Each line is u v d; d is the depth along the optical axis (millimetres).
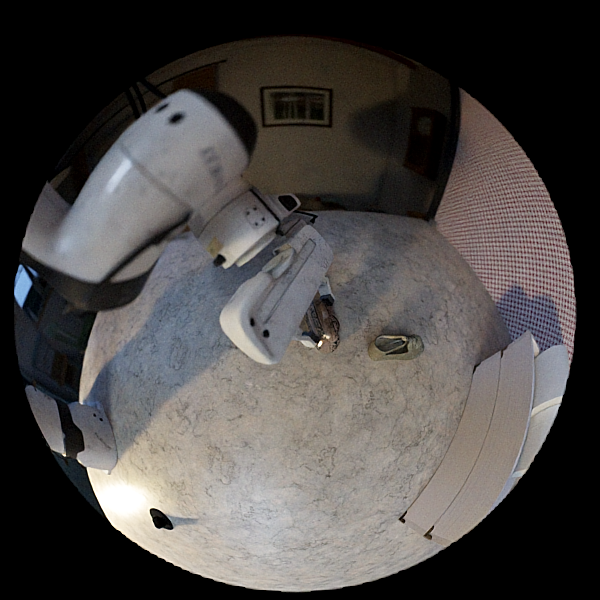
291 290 199
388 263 377
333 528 102
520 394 62
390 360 251
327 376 243
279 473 165
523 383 65
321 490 148
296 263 212
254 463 173
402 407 207
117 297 75
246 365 254
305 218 493
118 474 96
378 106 646
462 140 159
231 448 184
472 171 217
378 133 943
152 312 311
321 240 248
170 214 71
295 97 638
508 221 171
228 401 222
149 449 158
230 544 69
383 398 219
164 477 134
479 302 312
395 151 1030
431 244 445
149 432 177
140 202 50
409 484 130
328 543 80
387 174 1326
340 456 177
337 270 360
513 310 228
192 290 340
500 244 239
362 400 220
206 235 143
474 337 257
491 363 168
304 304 211
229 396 227
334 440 191
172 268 389
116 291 72
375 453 174
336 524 107
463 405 186
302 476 163
